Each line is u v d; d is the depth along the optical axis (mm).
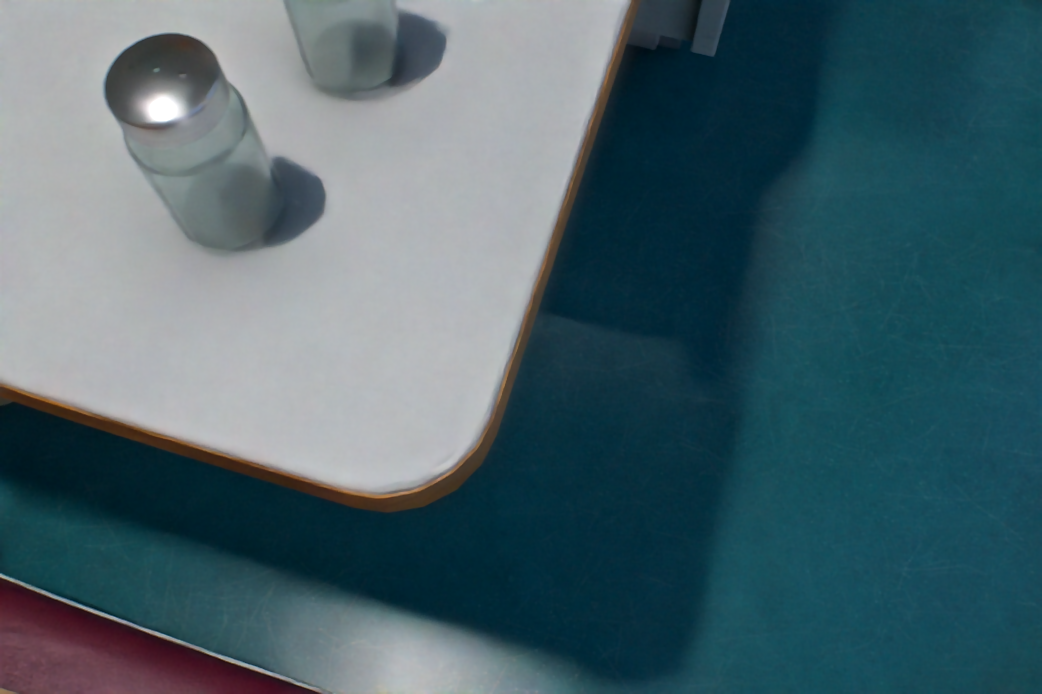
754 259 1190
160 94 294
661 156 1252
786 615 1021
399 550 1057
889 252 1190
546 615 1027
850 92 1286
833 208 1216
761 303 1166
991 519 1056
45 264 367
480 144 384
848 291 1170
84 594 1045
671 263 1190
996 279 1172
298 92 396
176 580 1050
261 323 355
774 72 1301
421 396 342
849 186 1228
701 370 1133
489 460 1095
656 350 1145
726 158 1249
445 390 343
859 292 1169
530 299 361
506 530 1063
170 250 368
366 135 387
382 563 1052
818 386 1122
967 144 1250
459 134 386
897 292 1168
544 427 1109
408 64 400
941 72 1297
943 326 1149
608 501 1074
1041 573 1030
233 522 1074
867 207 1215
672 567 1044
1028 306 1157
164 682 571
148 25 412
